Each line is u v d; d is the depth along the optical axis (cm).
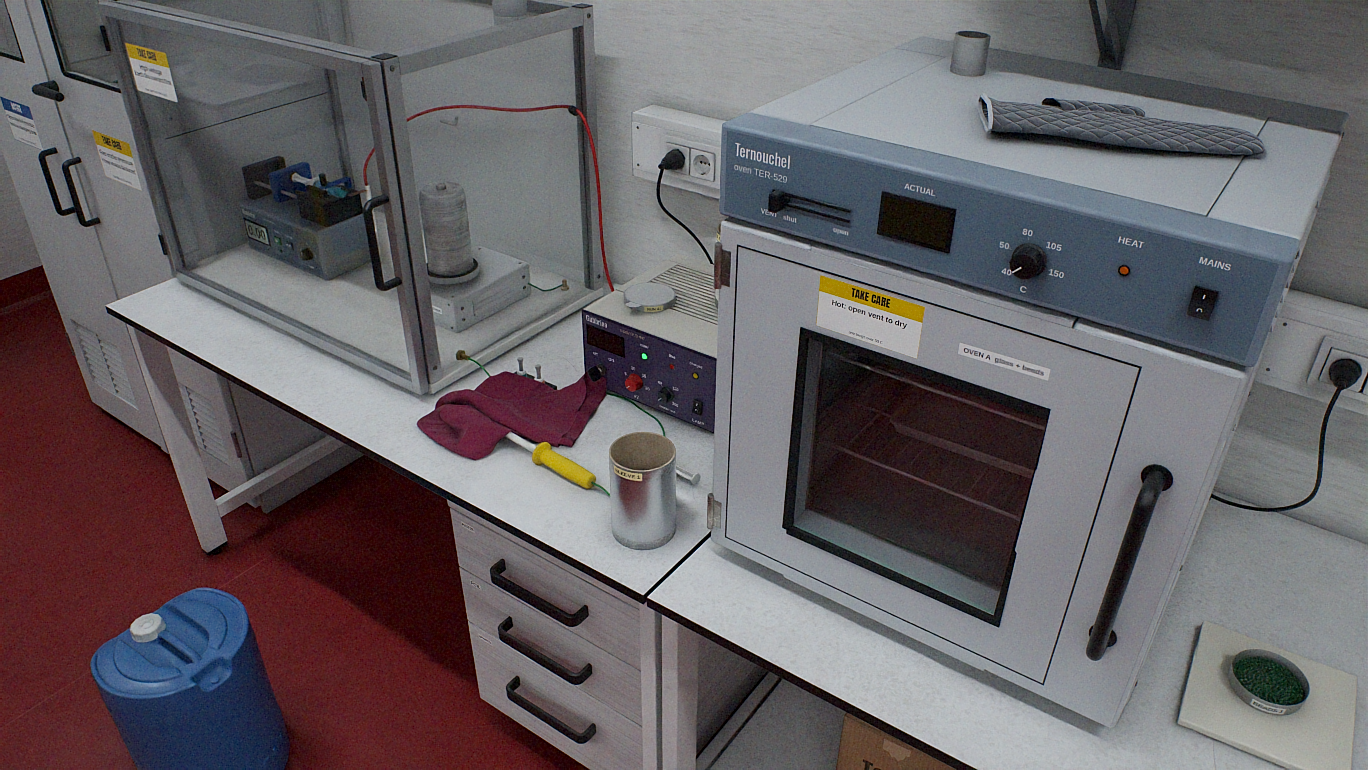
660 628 149.6
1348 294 138.2
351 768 201.0
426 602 241.6
